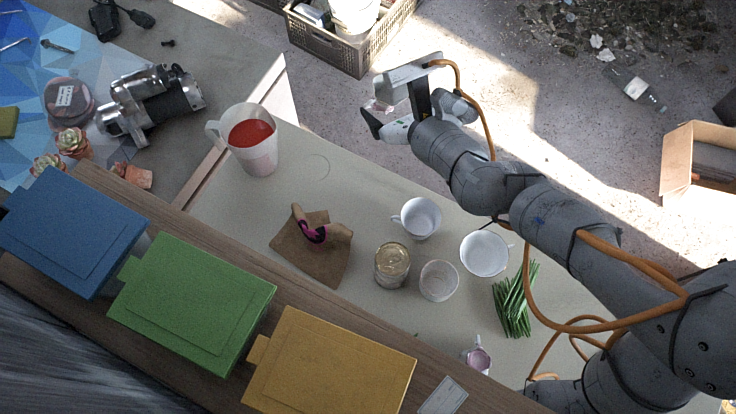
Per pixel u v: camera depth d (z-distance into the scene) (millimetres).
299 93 2424
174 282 618
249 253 716
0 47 1464
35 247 635
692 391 534
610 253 469
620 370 572
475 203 658
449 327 1132
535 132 2341
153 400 520
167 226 731
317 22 2323
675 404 550
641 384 555
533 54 2500
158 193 1297
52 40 1471
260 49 1459
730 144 2175
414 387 650
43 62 1443
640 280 458
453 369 658
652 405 556
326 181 1263
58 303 691
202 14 2601
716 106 2347
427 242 1204
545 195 593
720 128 2105
